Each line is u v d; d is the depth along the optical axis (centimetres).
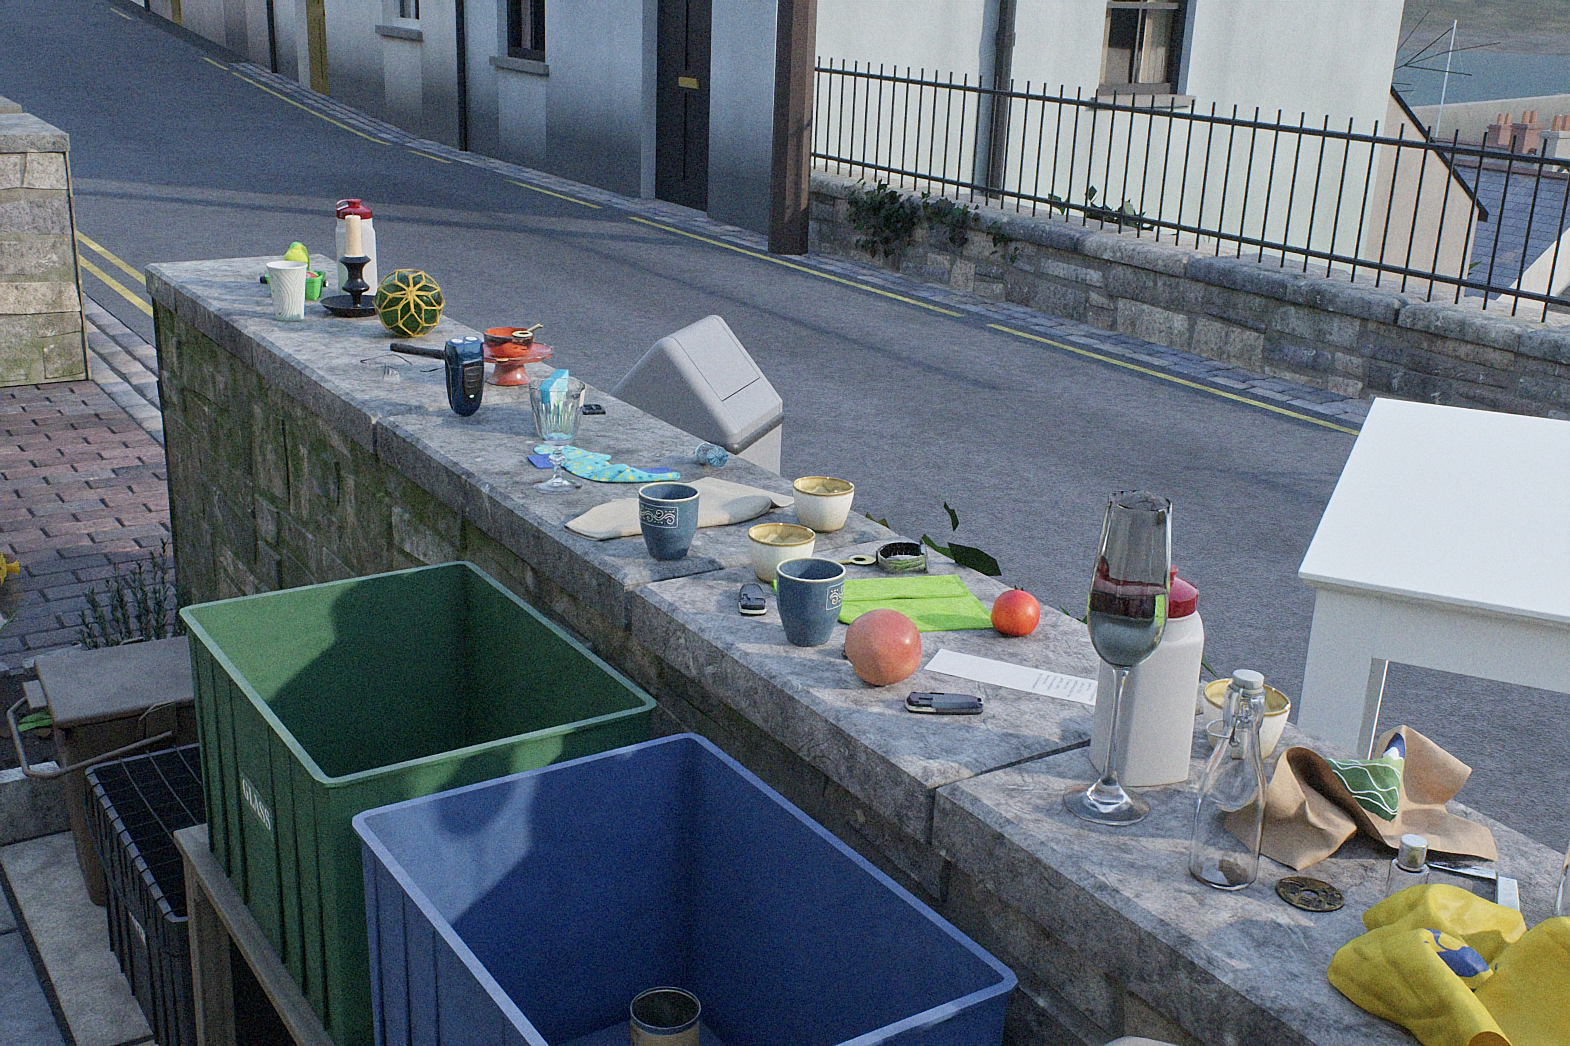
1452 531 245.5
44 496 523.5
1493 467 278.9
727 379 393.5
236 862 212.4
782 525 209.7
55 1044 267.3
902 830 166.5
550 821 177.8
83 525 499.4
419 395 285.8
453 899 173.8
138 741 293.9
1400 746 152.5
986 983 145.7
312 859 181.4
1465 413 313.3
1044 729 169.9
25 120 662.7
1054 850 146.2
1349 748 233.2
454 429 266.7
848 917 162.9
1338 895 140.7
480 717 236.7
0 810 324.8
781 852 172.0
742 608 195.5
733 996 184.5
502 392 289.8
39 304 644.4
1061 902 144.7
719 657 188.5
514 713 226.2
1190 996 133.1
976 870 154.3
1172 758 157.8
